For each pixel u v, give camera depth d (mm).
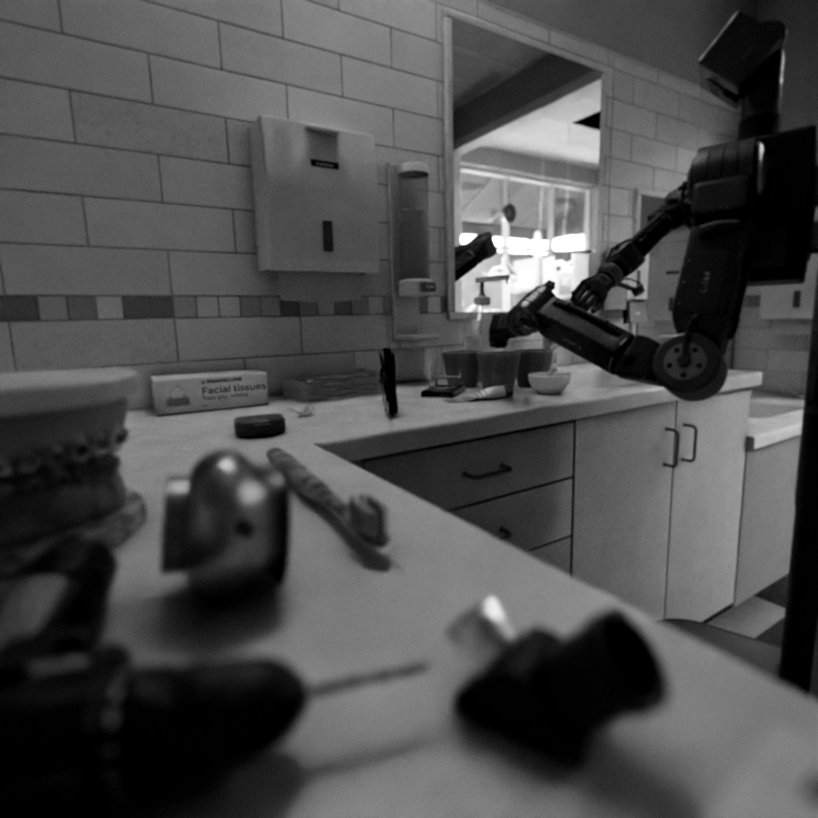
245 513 314
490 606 243
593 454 1181
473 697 233
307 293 1256
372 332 1432
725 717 233
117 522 436
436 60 1437
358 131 1339
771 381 2376
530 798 197
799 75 2172
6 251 988
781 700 242
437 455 939
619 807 192
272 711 201
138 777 183
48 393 380
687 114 2083
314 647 292
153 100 1087
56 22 987
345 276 1312
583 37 1736
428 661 277
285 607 334
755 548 1697
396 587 355
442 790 201
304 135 1161
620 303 1878
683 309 779
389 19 1348
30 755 173
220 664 211
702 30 2082
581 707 203
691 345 754
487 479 1012
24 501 398
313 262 1207
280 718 202
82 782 175
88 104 1029
